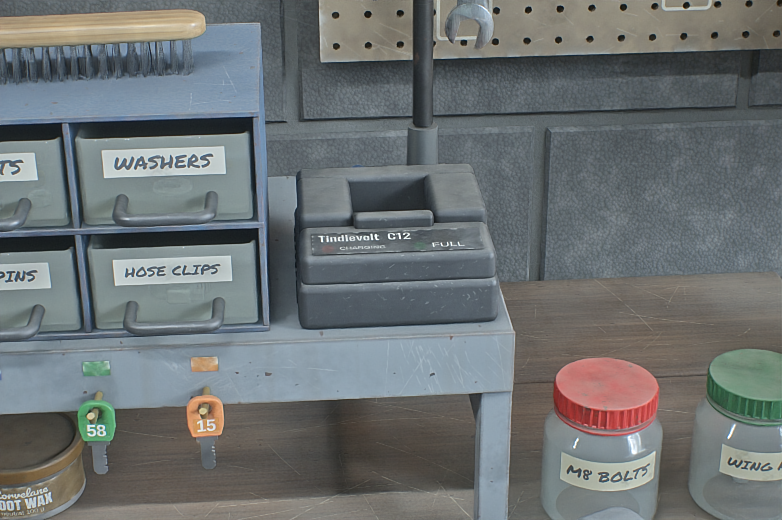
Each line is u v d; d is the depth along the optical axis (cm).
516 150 127.4
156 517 98.8
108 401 87.9
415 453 105.6
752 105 127.2
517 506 99.7
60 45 85.3
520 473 103.2
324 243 87.8
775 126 128.2
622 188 129.8
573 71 124.5
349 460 104.9
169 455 105.6
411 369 88.5
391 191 96.0
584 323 123.3
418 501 100.3
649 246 132.6
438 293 87.6
